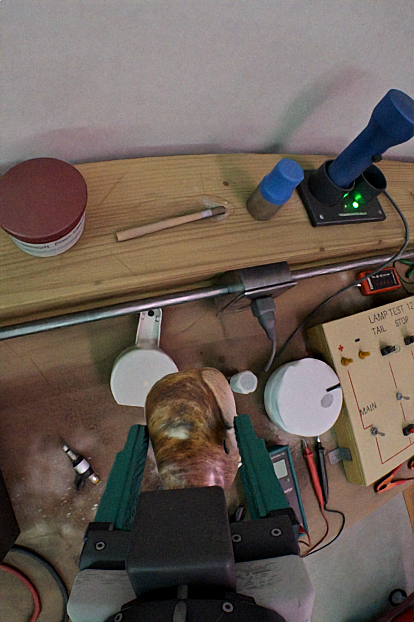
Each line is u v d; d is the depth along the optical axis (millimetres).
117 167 369
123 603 79
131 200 361
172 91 325
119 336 497
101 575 90
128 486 154
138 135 380
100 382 469
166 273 347
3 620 317
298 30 272
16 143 324
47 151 355
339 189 391
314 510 495
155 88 314
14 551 355
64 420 439
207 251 368
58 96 285
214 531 87
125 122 352
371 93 386
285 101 379
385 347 561
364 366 541
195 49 276
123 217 352
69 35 224
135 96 318
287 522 109
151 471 451
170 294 443
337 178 387
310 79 346
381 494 536
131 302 425
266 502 133
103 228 342
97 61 260
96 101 308
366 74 347
